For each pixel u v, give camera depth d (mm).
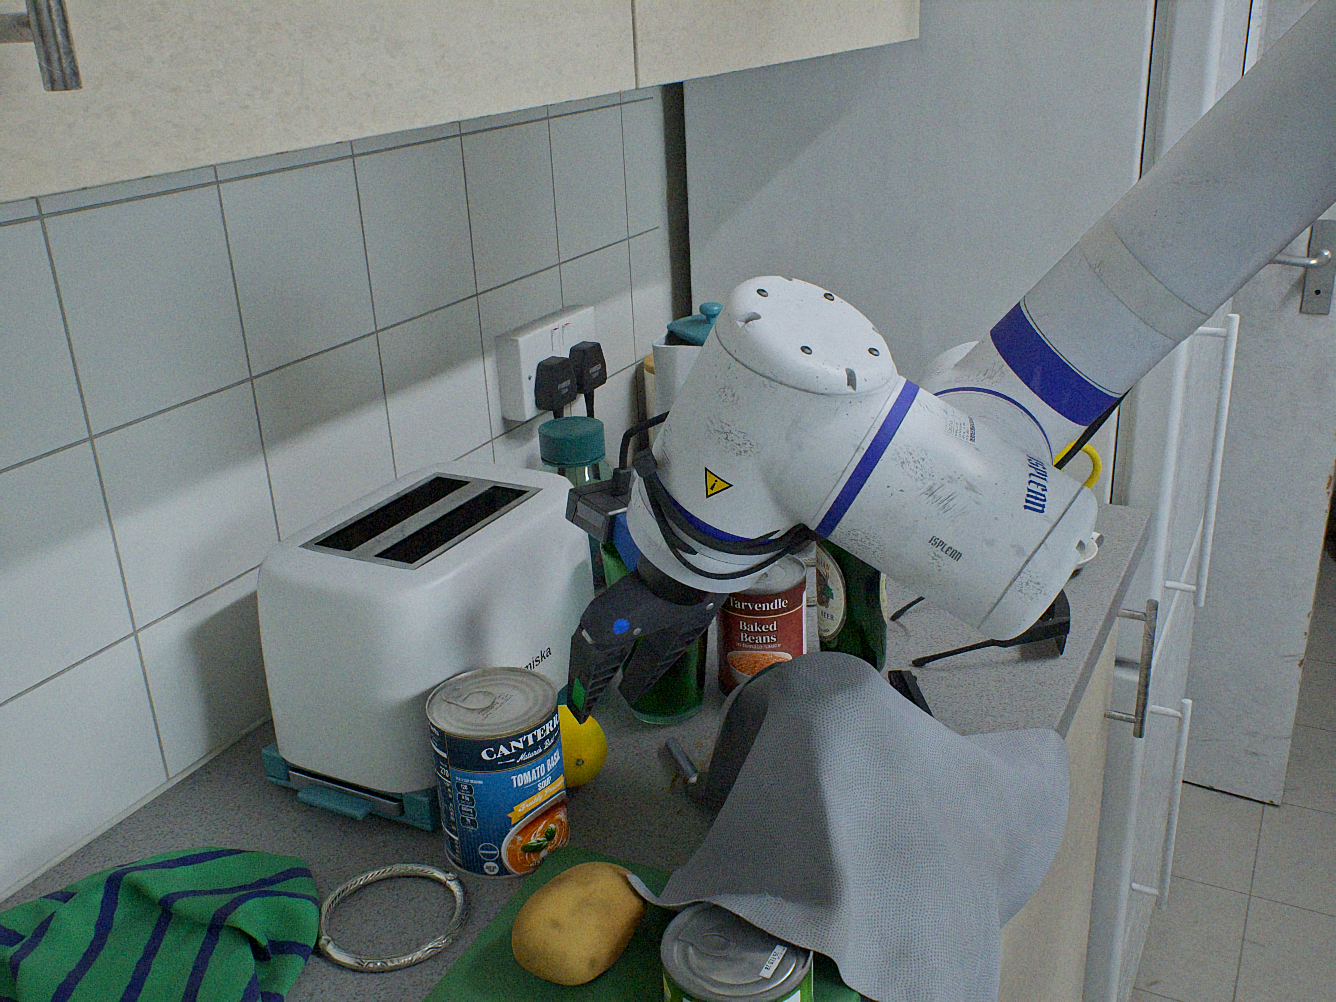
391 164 1108
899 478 673
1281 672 2275
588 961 721
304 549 920
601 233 1433
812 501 693
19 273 811
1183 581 1721
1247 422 2161
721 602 857
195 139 522
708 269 1558
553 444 1209
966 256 1406
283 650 898
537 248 1324
